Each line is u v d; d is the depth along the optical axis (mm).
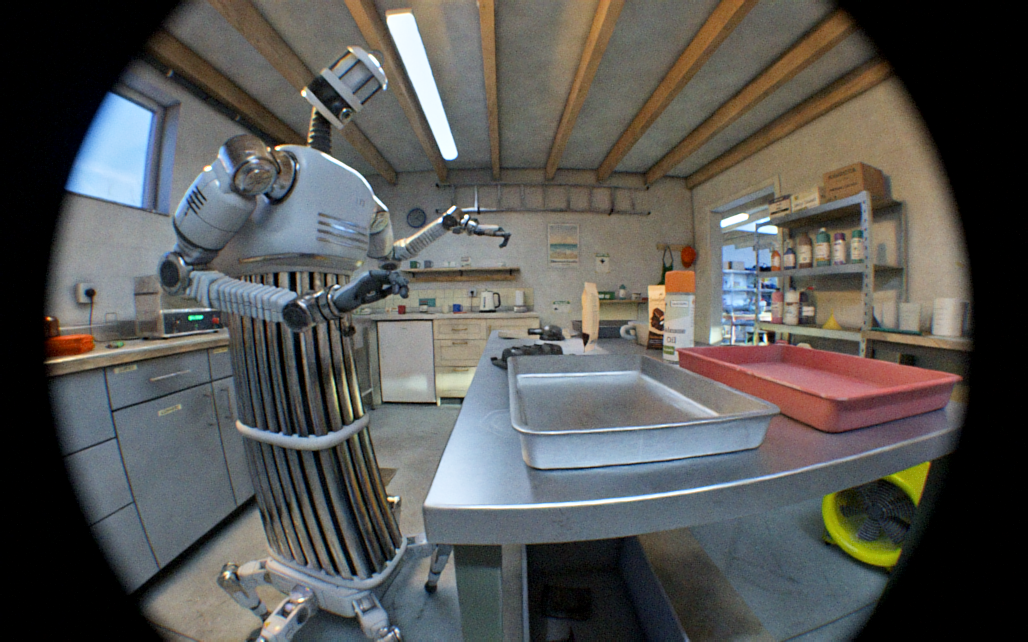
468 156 3084
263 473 678
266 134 1920
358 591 667
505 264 3387
